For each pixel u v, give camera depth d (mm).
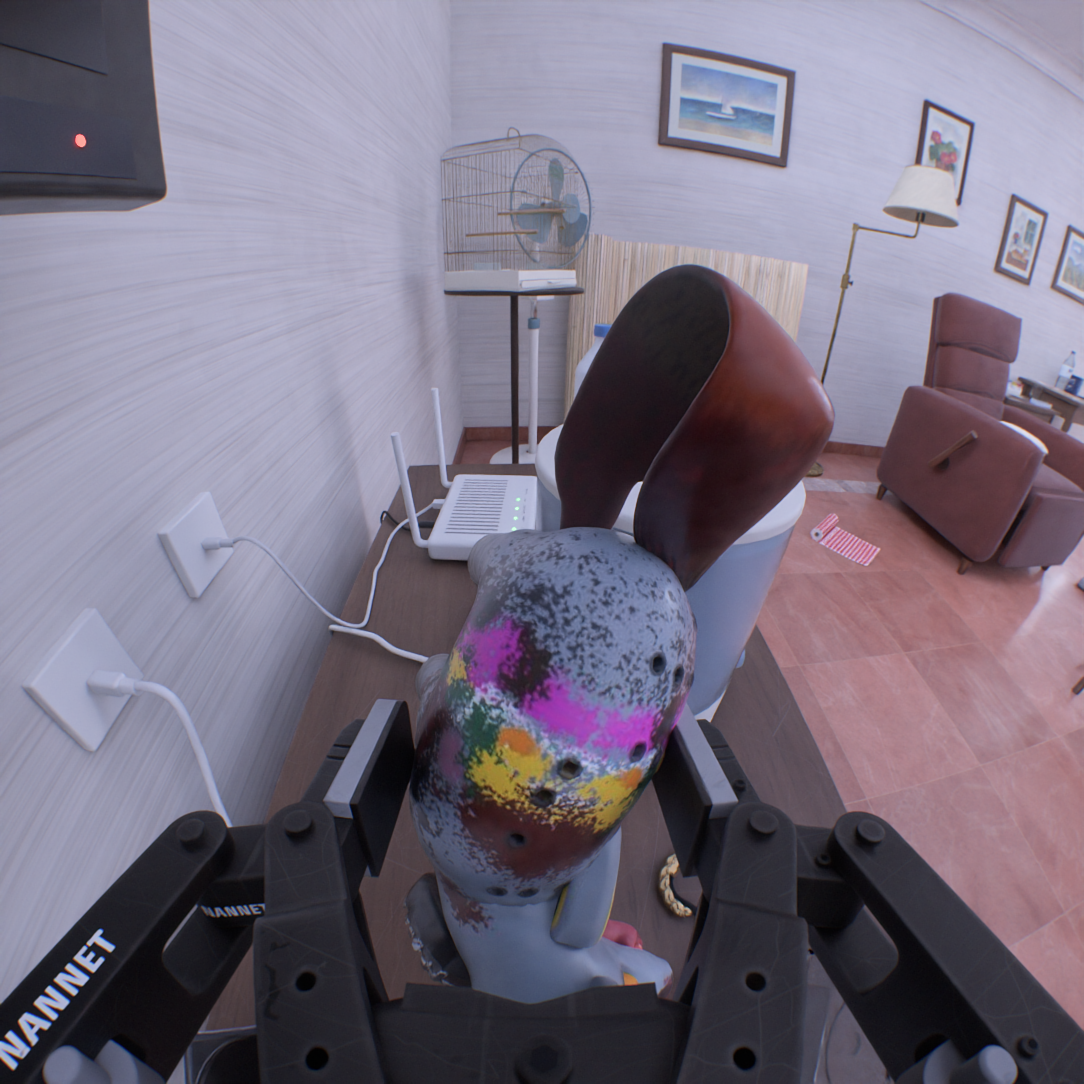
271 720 465
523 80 1324
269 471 479
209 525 355
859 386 2122
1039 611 1209
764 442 70
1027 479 1078
